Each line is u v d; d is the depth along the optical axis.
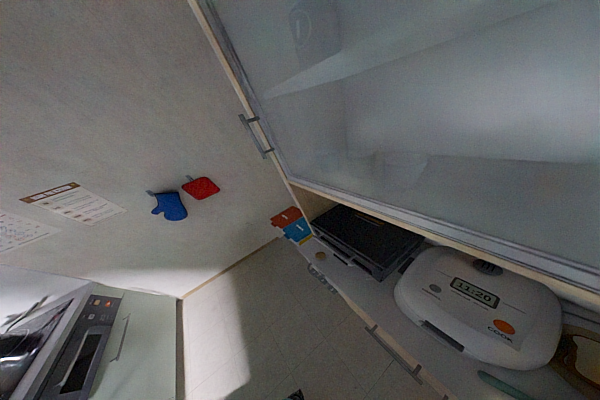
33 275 0.837
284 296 1.300
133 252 1.060
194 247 1.304
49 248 0.821
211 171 1.073
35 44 0.541
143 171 0.873
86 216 0.837
